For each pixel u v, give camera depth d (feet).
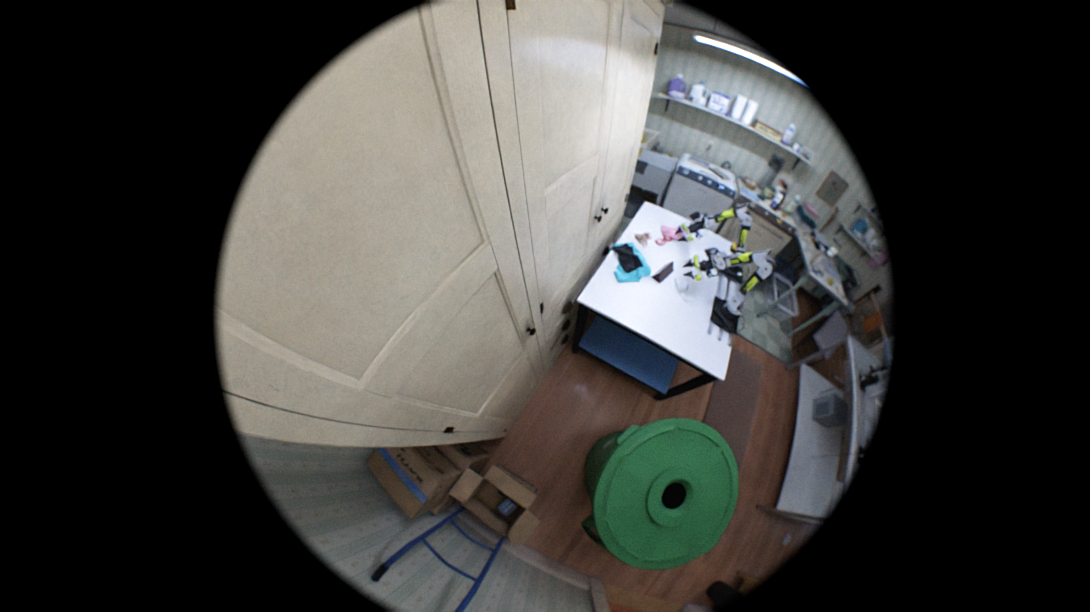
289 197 0.355
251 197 0.235
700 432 2.527
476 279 1.489
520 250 1.808
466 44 0.479
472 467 3.758
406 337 1.126
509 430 5.127
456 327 1.575
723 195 5.514
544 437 5.044
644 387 5.591
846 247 4.489
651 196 9.422
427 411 1.612
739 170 6.052
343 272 0.669
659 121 6.427
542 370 5.035
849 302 4.998
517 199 1.425
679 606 2.307
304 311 0.557
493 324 2.072
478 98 0.725
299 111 0.230
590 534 2.502
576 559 3.451
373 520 1.928
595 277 3.948
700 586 2.563
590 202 2.746
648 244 4.389
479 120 0.815
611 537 1.940
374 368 0.987
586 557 3.469
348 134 0.420
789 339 6.024
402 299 1.025
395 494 2.433
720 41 2.001
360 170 0.538
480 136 0.883
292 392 0.543
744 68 3.017
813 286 6.013
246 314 0.329
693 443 2.485
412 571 1.497
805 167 4.086
